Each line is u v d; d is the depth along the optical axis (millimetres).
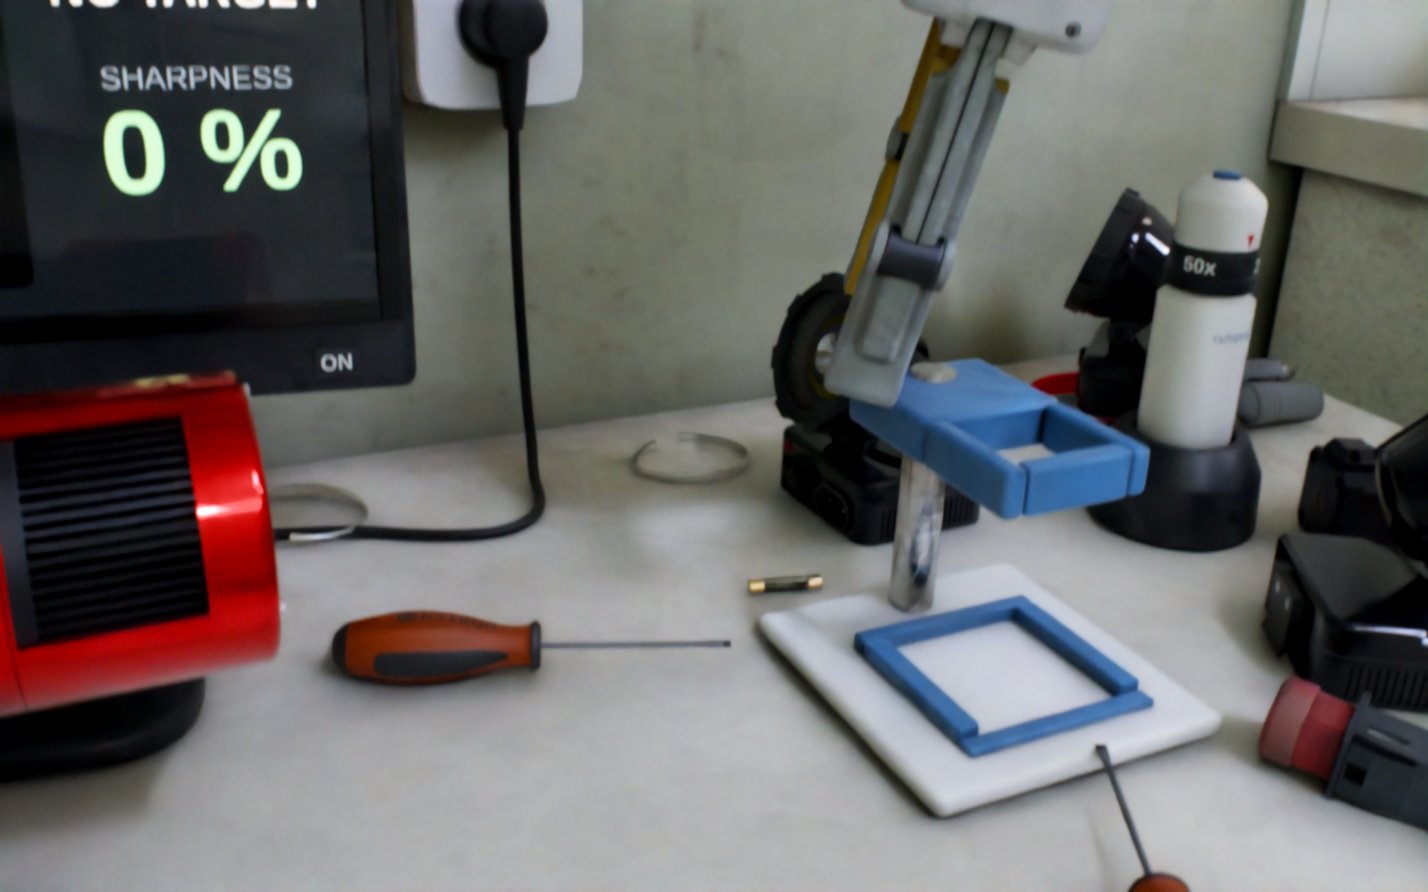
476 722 475
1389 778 436
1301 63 872
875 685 484
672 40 691
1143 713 473
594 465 688
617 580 575
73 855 404
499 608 550
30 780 437
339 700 485
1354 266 871
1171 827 433
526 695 492
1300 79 877
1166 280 611
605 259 716
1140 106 839
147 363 484
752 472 687
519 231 631
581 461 693
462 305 690
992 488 431
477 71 615
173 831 416
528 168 681
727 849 416
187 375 341
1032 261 844
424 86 607
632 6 676
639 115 697
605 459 696
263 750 456
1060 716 463
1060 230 845
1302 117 870
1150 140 852
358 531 602
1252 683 516
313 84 477
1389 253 847
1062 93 810
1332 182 878
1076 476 435
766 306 770
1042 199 830
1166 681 493
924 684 473
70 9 449
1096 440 460
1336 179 875
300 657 511
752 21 707
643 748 464
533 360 718
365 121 486
